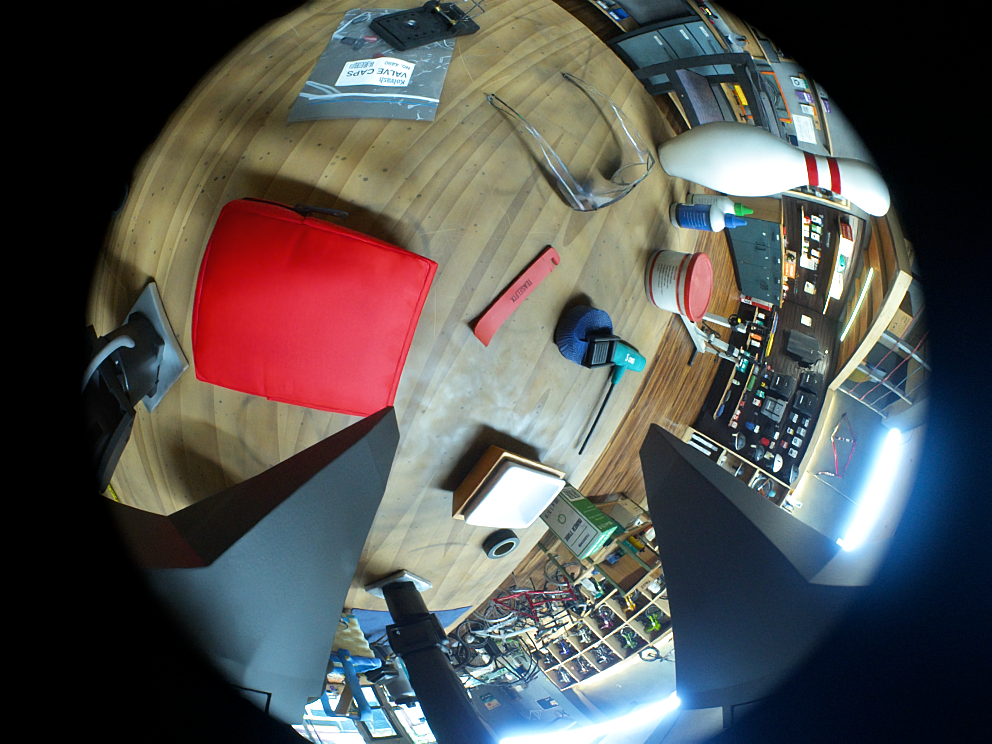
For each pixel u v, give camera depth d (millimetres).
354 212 151
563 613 3442
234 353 91
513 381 281
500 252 222
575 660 2962
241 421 148
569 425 357
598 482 2418
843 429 1478
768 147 114
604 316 281
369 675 234
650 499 56
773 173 133
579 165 223
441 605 409
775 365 2756
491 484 257
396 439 65
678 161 243
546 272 247
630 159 250
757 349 3073
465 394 257
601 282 295
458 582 393
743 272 2665
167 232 56
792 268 1802
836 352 1793
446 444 266
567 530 349
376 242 121
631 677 2118
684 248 372
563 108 184
